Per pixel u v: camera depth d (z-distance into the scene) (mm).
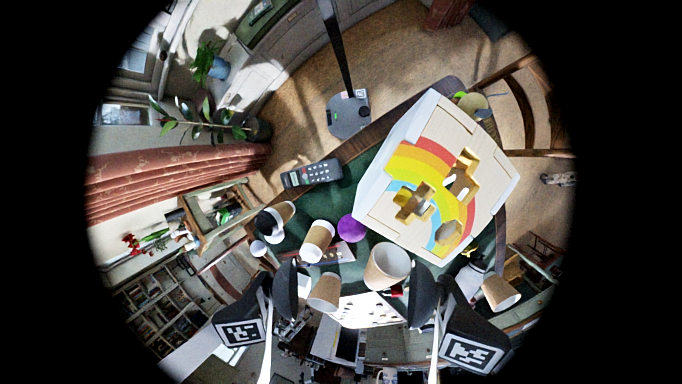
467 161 111
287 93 905
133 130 244
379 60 640
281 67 724
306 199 308
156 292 773
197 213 688
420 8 349
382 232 118
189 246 637
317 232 254
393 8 416
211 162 591
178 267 1324
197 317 1029
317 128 938
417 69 584
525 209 506
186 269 1396
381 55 620
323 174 249
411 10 382
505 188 65
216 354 939
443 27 356
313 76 806
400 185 101
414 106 101
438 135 79
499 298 129
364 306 378
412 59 566
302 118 944
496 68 329
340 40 244
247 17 312
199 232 626
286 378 1220
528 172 437
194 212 670
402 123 123
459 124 69
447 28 359
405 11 402
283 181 282
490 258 199
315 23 471
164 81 333
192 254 845
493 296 148
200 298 1350
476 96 90
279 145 1075
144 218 427
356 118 700
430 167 88
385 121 209
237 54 482
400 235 113
